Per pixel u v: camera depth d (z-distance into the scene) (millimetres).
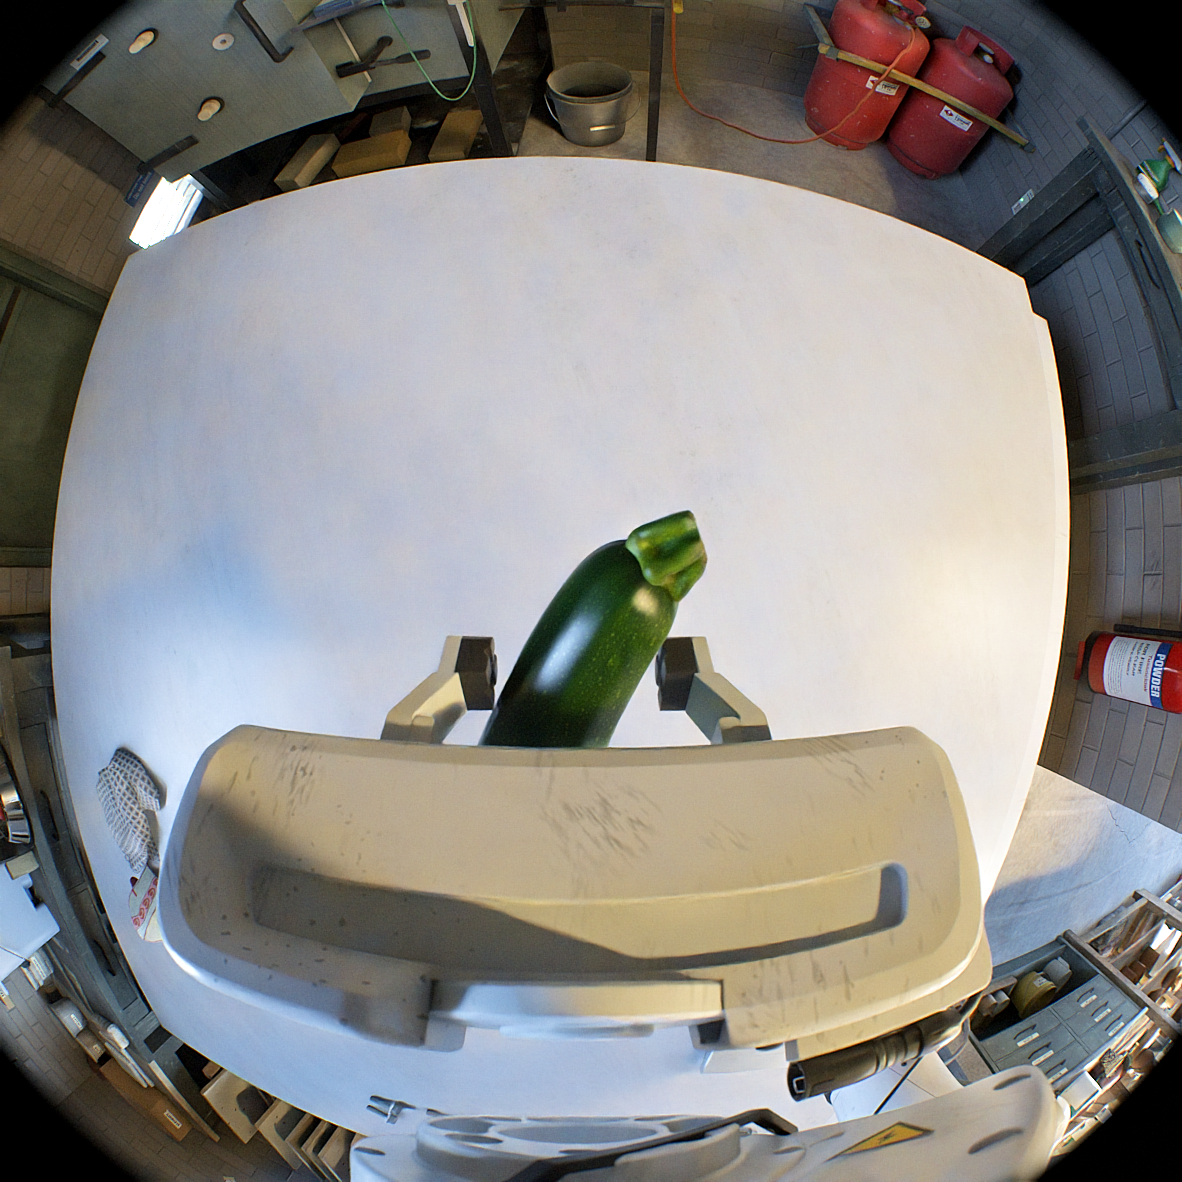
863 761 111
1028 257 882
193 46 276
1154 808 503
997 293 389
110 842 476
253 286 440
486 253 424
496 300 424
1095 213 501
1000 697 401
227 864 85
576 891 91
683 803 106
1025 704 398
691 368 415
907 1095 193
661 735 422
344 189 432
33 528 939
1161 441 468
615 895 90
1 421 699
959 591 403
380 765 111
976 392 396
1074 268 753
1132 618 720
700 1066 422
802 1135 52
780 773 111
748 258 409
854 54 687
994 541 399
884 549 408
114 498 458
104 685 465
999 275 387
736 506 415
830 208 401
